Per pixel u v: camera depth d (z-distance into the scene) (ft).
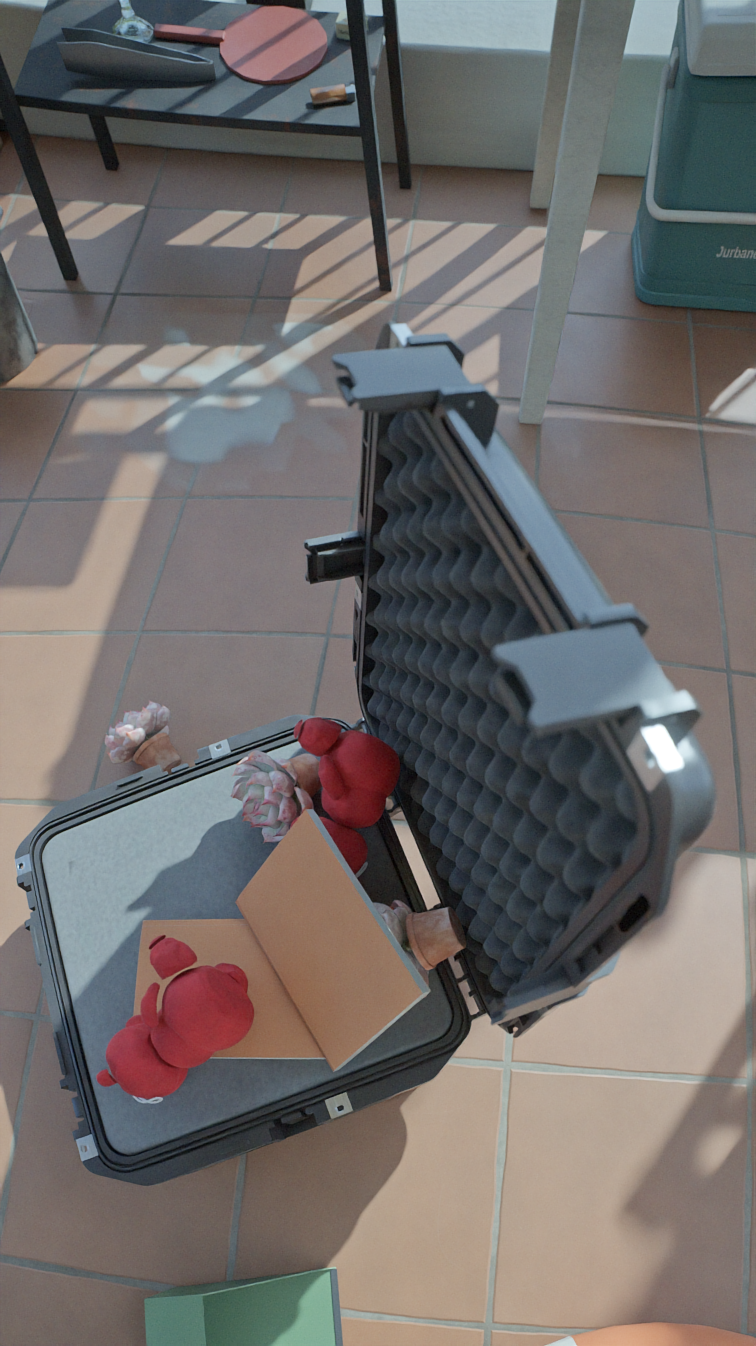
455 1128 2.653
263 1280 2.375
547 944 1.755
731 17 3.055
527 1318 2.462
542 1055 2.731
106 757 3.086
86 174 4.460
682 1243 2.535
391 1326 2.452
